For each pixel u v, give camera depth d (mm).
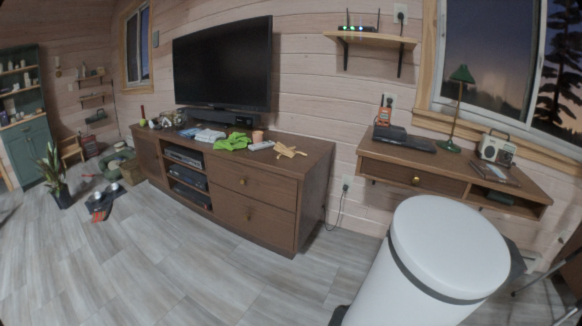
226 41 1090
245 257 1108
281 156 933
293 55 1079
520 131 645
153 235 1162
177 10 1321
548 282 542
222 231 1290
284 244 1019
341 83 1023
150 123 1313
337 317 712
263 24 949
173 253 1059
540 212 392
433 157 658
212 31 1105
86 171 1842
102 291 679
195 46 1213
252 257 1113
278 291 914
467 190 549
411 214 432
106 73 2167
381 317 395
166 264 974
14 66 878
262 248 1183
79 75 1859
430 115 826
